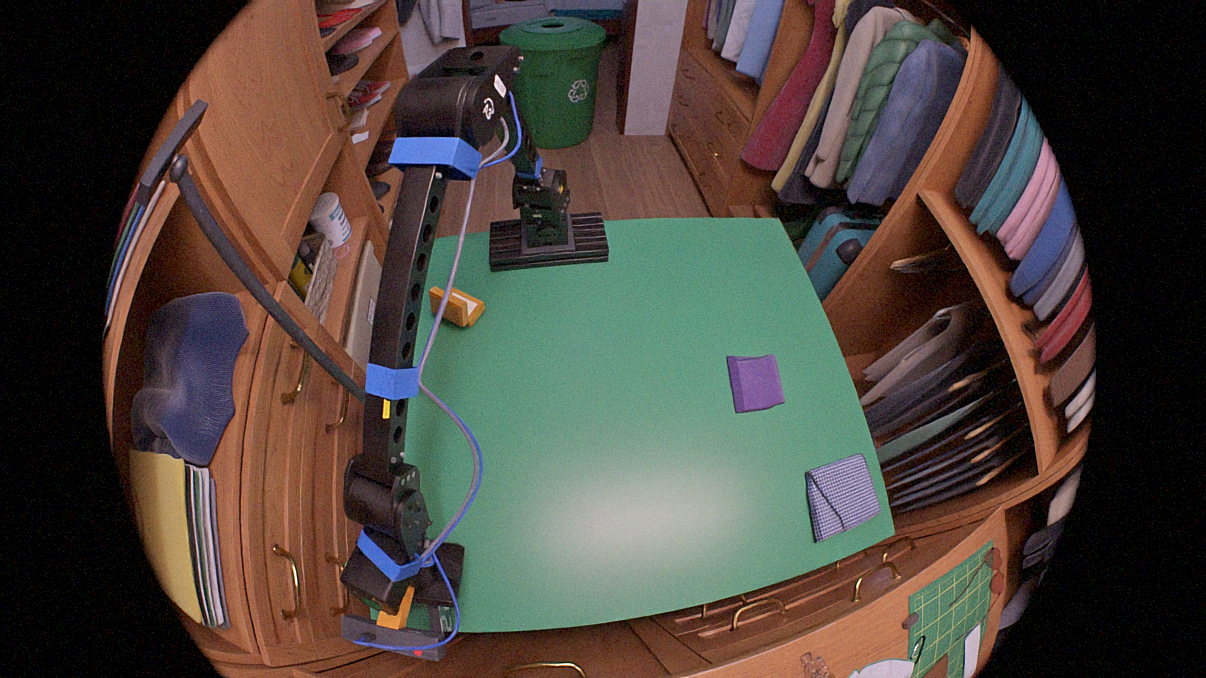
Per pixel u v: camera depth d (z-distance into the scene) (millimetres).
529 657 693
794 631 500
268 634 325
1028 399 445
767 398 742
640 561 606
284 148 546
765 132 1345
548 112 2016
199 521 309
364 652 574
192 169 298
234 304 509
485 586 572
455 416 412
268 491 471
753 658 409
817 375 780
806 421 731
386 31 1034
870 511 626
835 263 1216
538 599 568
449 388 731
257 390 485
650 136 2394
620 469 678
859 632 413
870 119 828
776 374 763
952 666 324
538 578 585
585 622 554
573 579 587
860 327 1325
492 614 550
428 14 1347
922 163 659
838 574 833
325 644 461
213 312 476
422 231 329
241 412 452
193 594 219
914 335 990
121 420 276
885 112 766
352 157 878
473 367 753
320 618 484
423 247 338
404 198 322
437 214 347
